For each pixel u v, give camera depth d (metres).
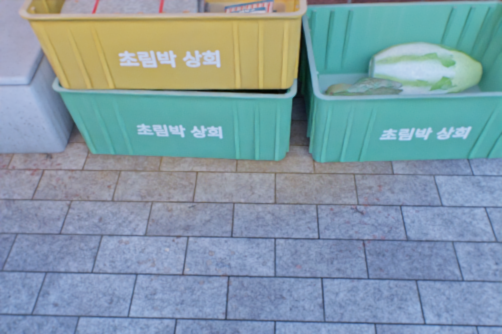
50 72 1.178
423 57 1.249
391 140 1.150
